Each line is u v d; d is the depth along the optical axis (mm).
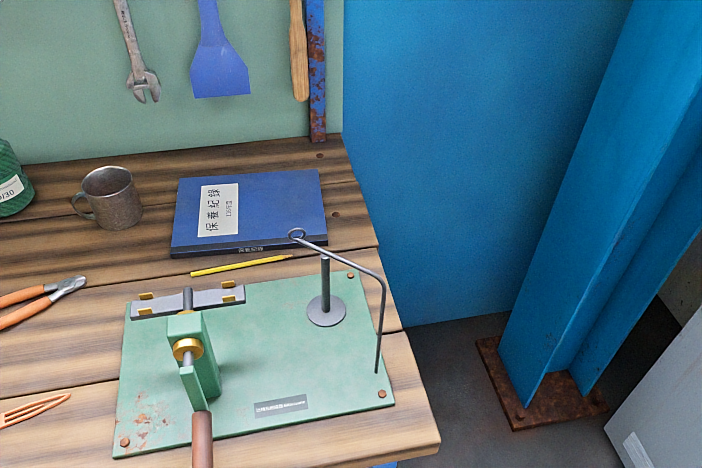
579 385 1631
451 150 1292
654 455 1306
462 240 1541
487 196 1432
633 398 1354
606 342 1467
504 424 1583
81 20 896
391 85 1131
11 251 911
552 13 1091
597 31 1143
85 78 966
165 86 1007
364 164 1267
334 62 1043
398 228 1449
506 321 1833
